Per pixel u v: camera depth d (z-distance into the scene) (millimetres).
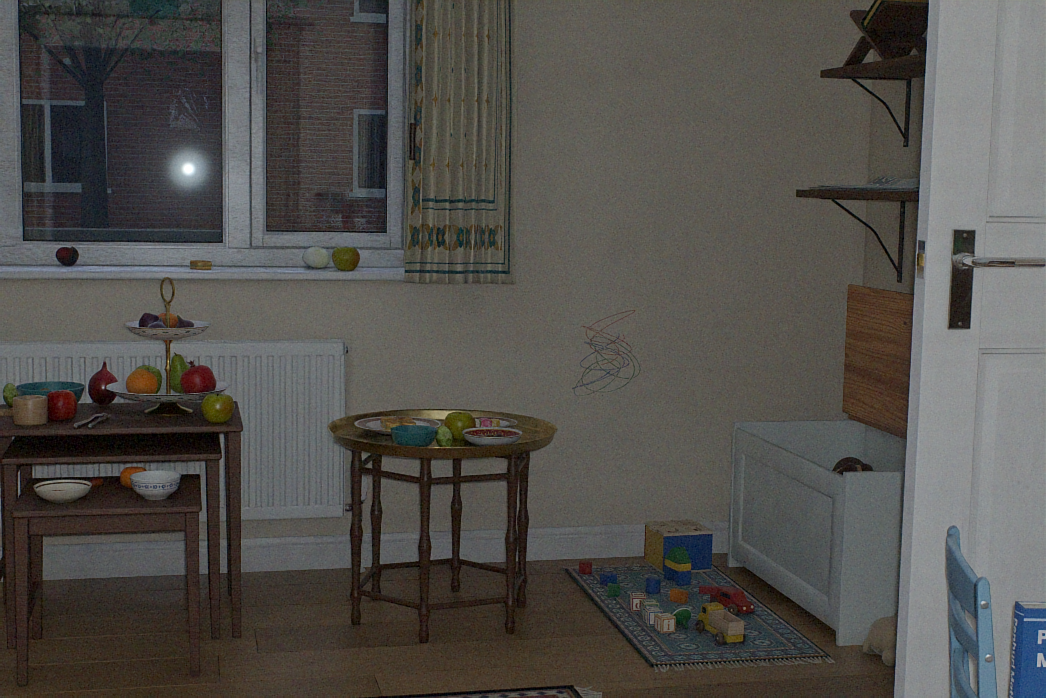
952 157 2292
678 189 4308
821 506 3686
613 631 3659
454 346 4213
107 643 3488
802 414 4481
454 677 3298
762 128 4344
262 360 4024
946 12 2261
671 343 4360
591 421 4332
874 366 4137
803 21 4334
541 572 4197
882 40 3967
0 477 3733
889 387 4049
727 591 3807
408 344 4183
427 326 4189
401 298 4162
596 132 4233
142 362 3953
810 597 3741
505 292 4228
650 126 4267
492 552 4296
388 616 3747
